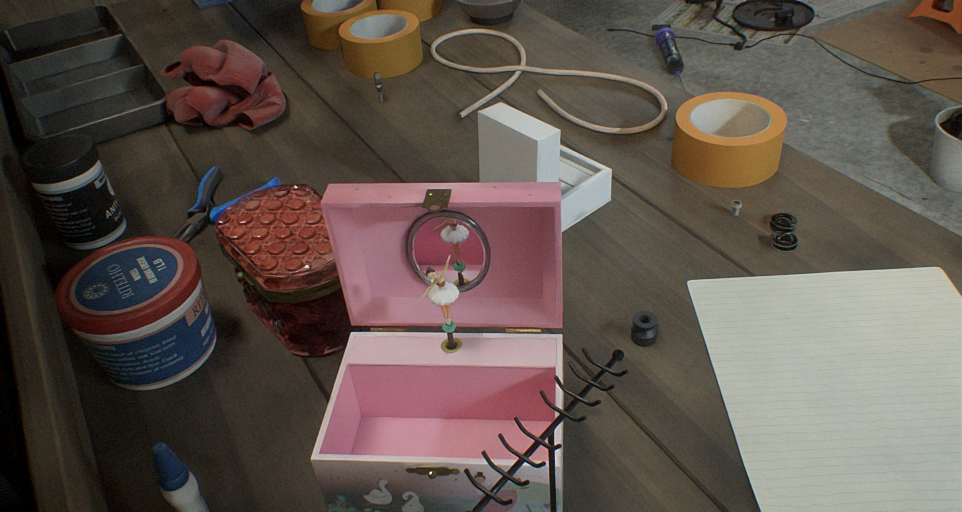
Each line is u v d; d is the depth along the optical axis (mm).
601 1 3441
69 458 510
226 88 989
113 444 611
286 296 616
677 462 558
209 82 1017
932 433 557
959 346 617
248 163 919
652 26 3096
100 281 633
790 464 547
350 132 958
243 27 1236
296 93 1049
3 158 815
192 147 958
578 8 3404
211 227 825
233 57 974
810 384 599
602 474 553
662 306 679
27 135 937
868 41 2927
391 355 569
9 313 602
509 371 557
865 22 3050
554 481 373
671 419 586
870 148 2395
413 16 1093
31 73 1132
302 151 932
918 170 2289
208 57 974
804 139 2464
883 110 2556
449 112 978
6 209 714
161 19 1286
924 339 625
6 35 1206
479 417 592
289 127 979
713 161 793
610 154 874
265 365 663
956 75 2682
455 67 1066
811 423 571
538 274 566
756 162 789
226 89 989
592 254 741
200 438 608
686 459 558
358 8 1130
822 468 541
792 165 828
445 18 1206
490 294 583
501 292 581
